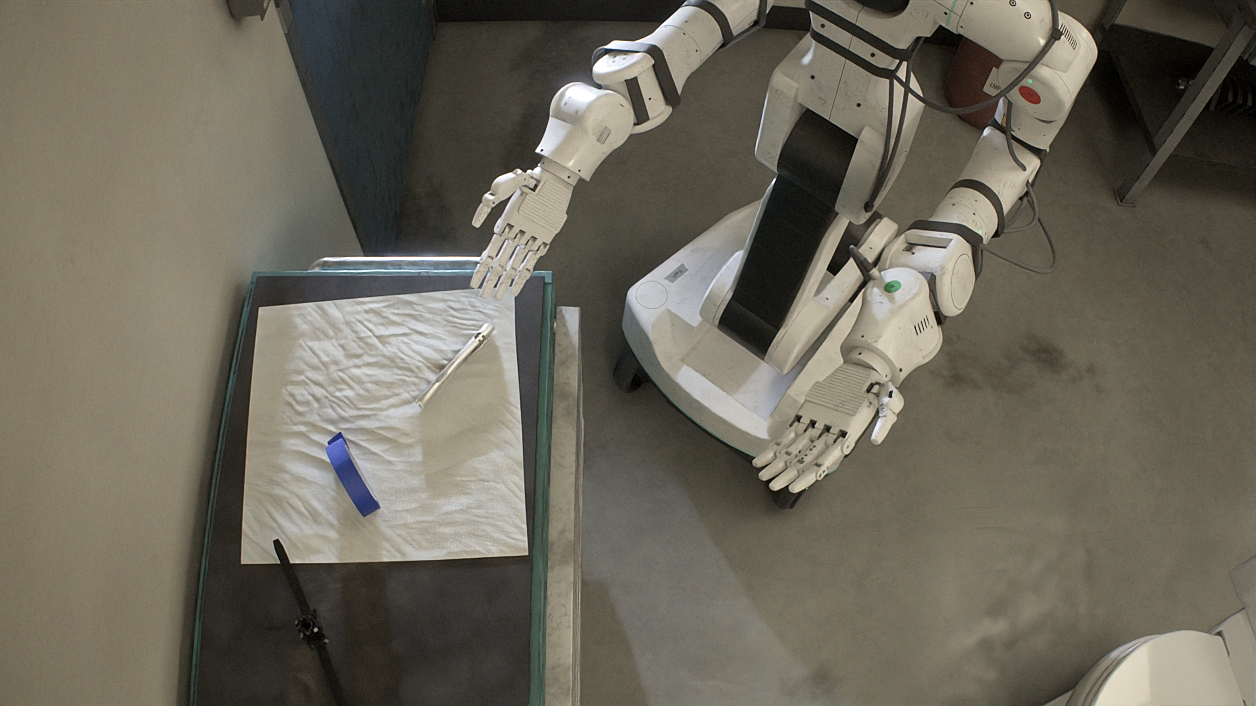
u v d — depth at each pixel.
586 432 2.129
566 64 2.631
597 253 2.342
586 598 1.960
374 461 1.132
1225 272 2.449
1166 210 2.537
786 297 1.561
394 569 1.074
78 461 0.807
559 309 1.302
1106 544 2.052
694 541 2.027
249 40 1.225
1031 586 2.002
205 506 1.147
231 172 1.214
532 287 1.254
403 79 2.305
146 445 0.972
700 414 1.861
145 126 0.928
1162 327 2.341
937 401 2.205
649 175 2.459
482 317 1.229
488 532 1.100
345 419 1.154
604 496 2.064
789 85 1.212
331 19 1.625
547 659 1.089
